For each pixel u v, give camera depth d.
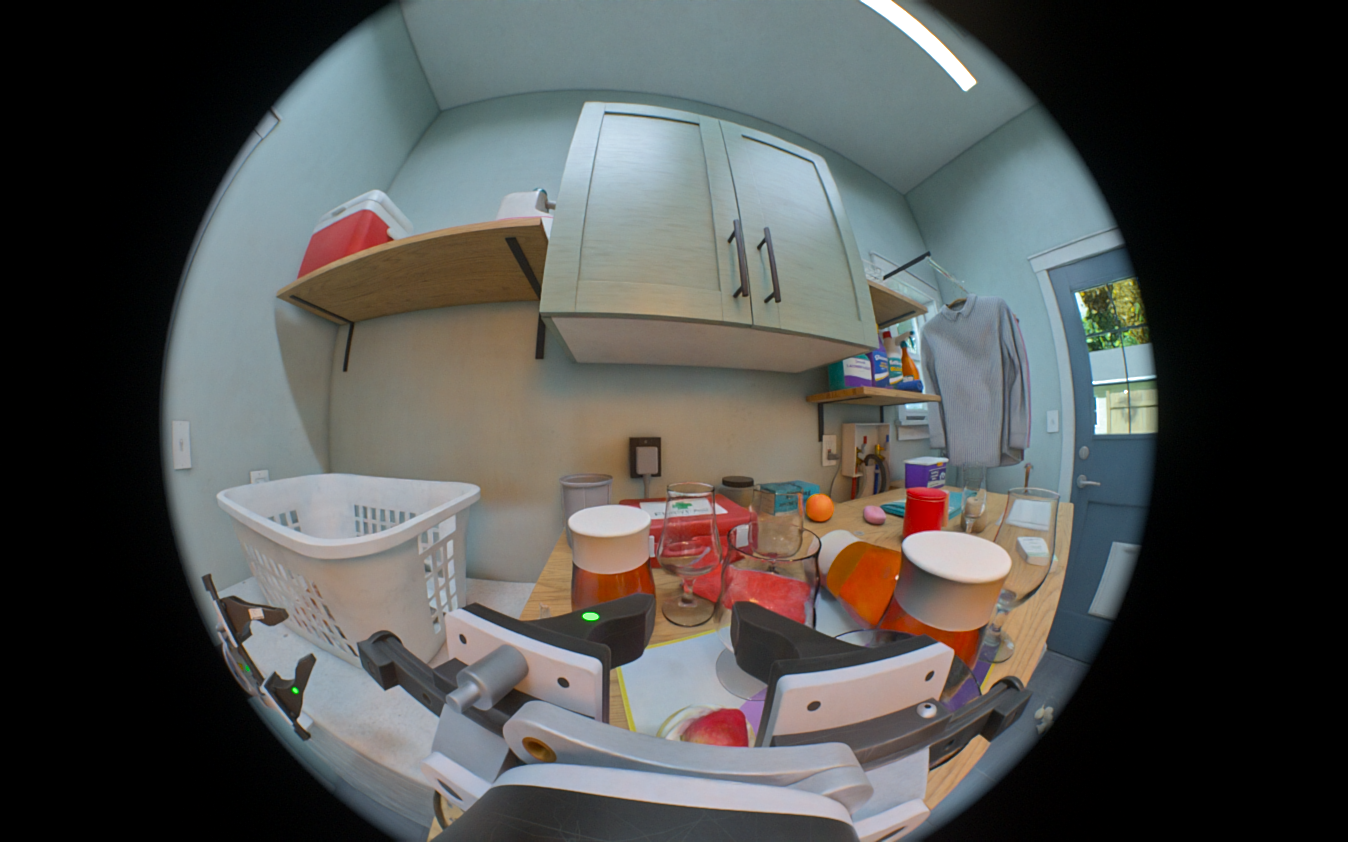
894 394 0.597
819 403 0.809
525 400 0.660
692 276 0.420
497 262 0.466
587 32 0.373
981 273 0.739
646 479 0.633
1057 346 0.368
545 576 0.370
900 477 0.904
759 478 0.772
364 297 0.440
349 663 0.141
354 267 0.320
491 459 0.639
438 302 0.581
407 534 0.227
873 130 0.698
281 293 0.235
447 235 0.346
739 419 0.764
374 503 0.415
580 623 0.068
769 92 0.680
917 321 1.132
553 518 0.664
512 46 0.352
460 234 0.354
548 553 0.658
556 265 0.373
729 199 0.433
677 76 0.653
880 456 0.814
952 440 0.735
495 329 0.648
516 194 0.477
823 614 0.253
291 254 0.242
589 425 0.689
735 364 0.713
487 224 0.360
